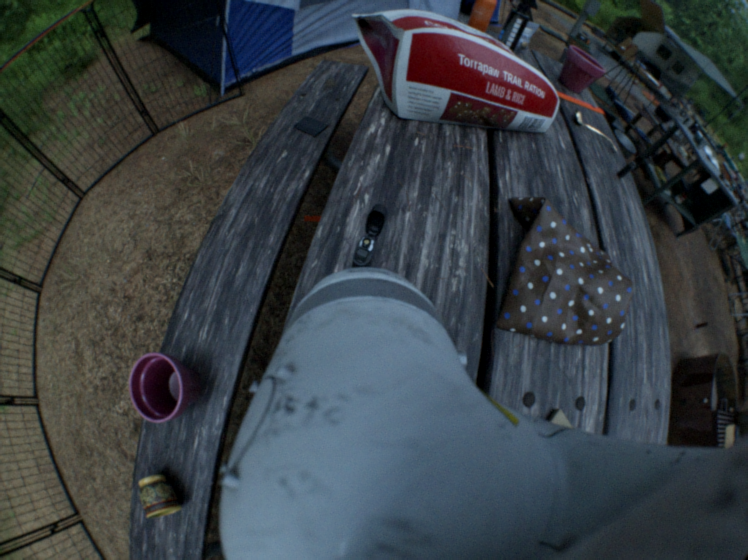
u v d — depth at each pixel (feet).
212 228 2.123
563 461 0.186
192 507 1.308
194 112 4.501
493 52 0.979
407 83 1.145
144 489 1.101
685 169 3.383
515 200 1.173
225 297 1.933
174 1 4.573
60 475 1.806
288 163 2.440
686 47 7.035
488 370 0.942
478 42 0.942
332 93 2.919
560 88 1.938
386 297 0.307
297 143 2.546
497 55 0.991
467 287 1.037
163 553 1.065
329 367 0.182
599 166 1.513
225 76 4.602
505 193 1.245
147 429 1.473
